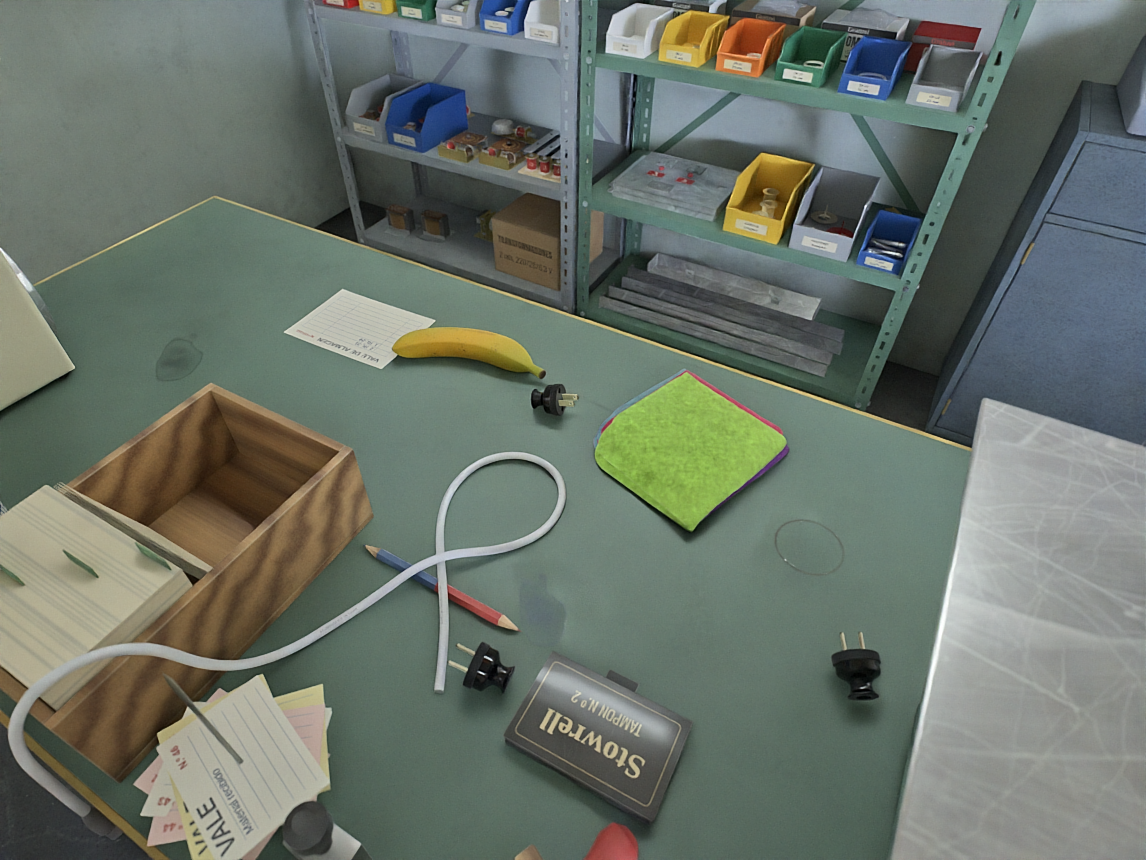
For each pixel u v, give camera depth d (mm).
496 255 2332
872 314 2139
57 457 675
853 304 2151
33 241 1950
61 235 2009
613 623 545
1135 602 280
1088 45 1504
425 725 487
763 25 1622
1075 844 217
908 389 2106
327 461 580
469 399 736
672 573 579
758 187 1932
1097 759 236
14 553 464
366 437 695
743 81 1545
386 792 456
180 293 884
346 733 483
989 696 252
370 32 2447
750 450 647
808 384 1951
